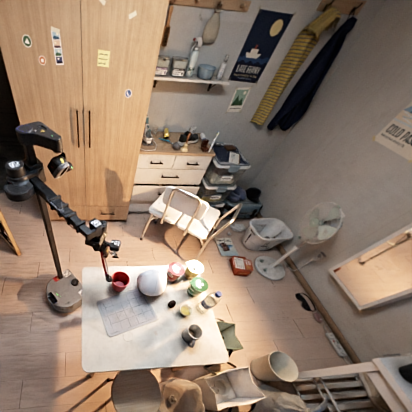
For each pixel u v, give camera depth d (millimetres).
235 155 2186
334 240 1958
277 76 1927
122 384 1219
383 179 1627
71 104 1522
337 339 1937
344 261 1785
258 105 2122
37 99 1483
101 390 1581
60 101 1502
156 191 2353
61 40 1251
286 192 2419
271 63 1853
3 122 3208
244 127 2292
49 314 1880
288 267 2384
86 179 2044
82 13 1169
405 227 1439
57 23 1194
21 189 948
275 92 1996
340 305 1922
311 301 2146
